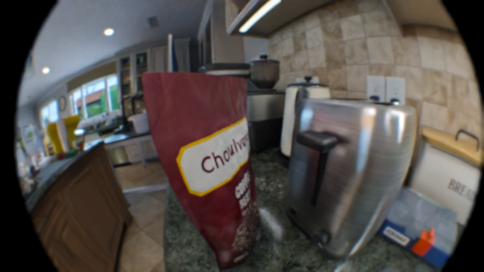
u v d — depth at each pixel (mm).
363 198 91
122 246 680
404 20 128
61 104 1299
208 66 575
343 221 108
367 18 261
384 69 289
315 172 142
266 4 431
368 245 116
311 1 380
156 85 60
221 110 115
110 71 1956
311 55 567
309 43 552
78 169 478
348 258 111
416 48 148
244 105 160
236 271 126
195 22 1749
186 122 81
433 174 103
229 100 127
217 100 109
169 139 69
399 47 206
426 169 122
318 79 564
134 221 1026
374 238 122
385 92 310
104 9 522
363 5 243
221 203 100
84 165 563
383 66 289
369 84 349
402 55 208
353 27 330
